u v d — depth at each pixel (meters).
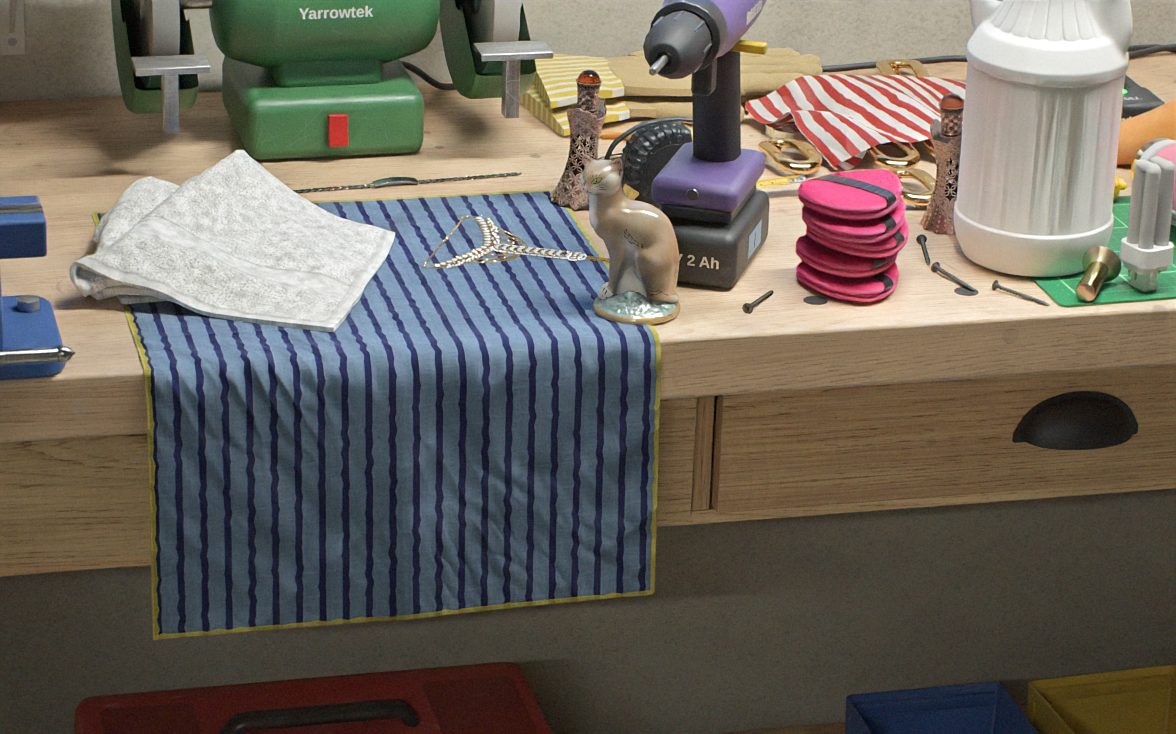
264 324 2.568
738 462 2.692
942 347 2.632
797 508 2.736
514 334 2.559
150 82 2.869
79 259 2.580
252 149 2.888
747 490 2.703
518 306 2.618
